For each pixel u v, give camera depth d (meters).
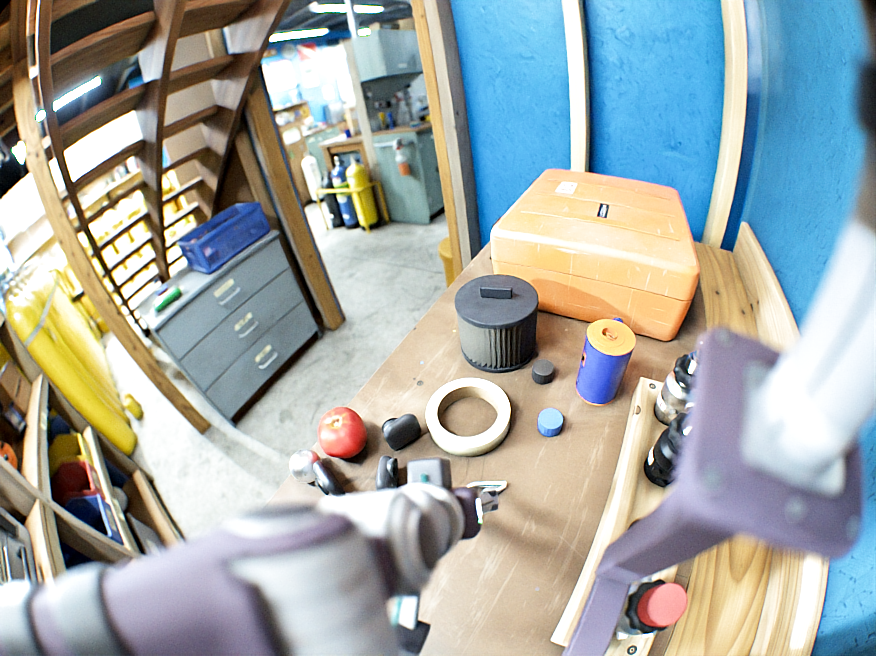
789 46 0.186
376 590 0.066
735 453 0.050
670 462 0.247
